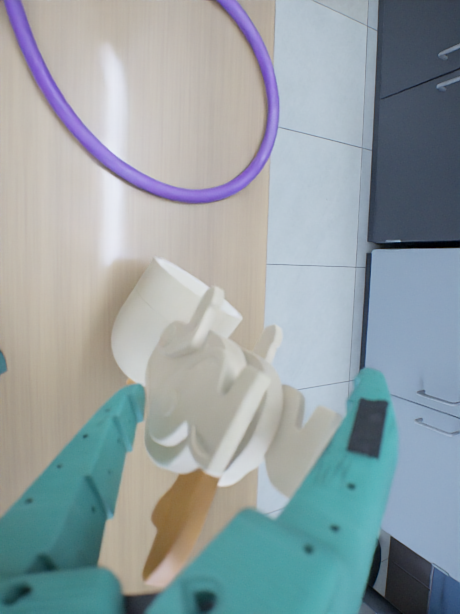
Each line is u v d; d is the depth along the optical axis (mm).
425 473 1155
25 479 184
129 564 214
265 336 147
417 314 1171
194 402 108
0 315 173
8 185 169
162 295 158
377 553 1592
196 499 110
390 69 1227
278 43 1153
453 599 1407
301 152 1231
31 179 174
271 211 1196
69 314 187
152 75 195
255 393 94
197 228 215
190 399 110
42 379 184
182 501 112
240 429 93
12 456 180
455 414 1075
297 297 1276
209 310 129
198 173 213
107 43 183
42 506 85
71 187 182
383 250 1271
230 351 118
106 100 186
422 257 1153
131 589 216
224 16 211
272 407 119
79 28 177
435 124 1106
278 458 115
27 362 180
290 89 1189
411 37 1160
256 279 237
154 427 117
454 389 1077
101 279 193
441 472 1112
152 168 200
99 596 55
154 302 159
